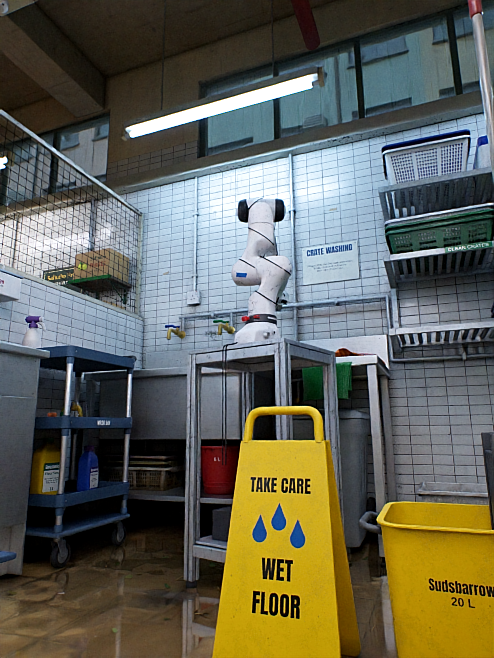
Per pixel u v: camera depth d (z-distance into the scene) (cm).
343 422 208.8
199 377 179.0
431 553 86.6
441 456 239.4
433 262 239.2
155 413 242.3
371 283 270.5
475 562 83.8
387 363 256.3
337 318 273.9
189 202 330.1
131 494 233.2
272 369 198.3
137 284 329.7
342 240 282.2
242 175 318.1
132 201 349.8
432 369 249.2
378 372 240.3
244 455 112.9
